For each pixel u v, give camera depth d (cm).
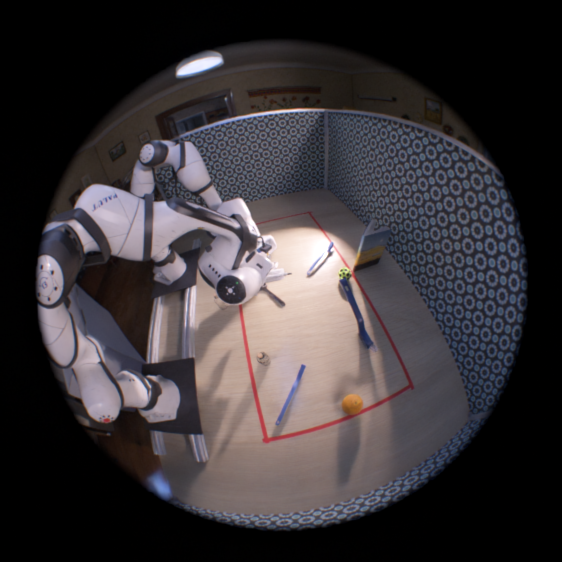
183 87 149.8
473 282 36.5
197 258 90.7
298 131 93.3
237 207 57.2
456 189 33.1
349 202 108.2
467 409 31.2
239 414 49.3
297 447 41.1
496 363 23.1
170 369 55.6
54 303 8.6
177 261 81.4
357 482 28.9
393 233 76.1
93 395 16.5
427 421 36.4
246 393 53.8
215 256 40.2
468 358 38.7
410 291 69.3
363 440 39.2
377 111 202.1
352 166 88.2
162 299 80.5
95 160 162.5
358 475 30.9
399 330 60.0
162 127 207.2
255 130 87.7
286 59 134.2
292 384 54.4
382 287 72.6
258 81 186.5
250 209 123.5
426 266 59.8
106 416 16.6
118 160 210.8
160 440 39.7
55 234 7.5
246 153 99.6
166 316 75.8
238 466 37.3
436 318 58.1
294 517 19.5
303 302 73.1
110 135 149.0
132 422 92.8
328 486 30.1
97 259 17.9
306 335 64.5
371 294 71.3
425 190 47.3
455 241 41.5
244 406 51.0
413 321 61.0
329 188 129.6
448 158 29.9
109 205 15.4
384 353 56.0
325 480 31.9
